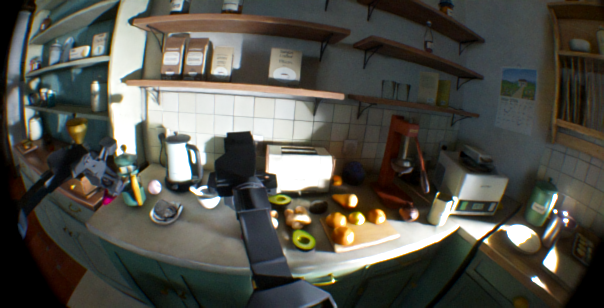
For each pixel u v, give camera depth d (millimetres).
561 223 193
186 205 580
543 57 510
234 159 268
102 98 556
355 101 1020
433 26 978
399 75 1050
